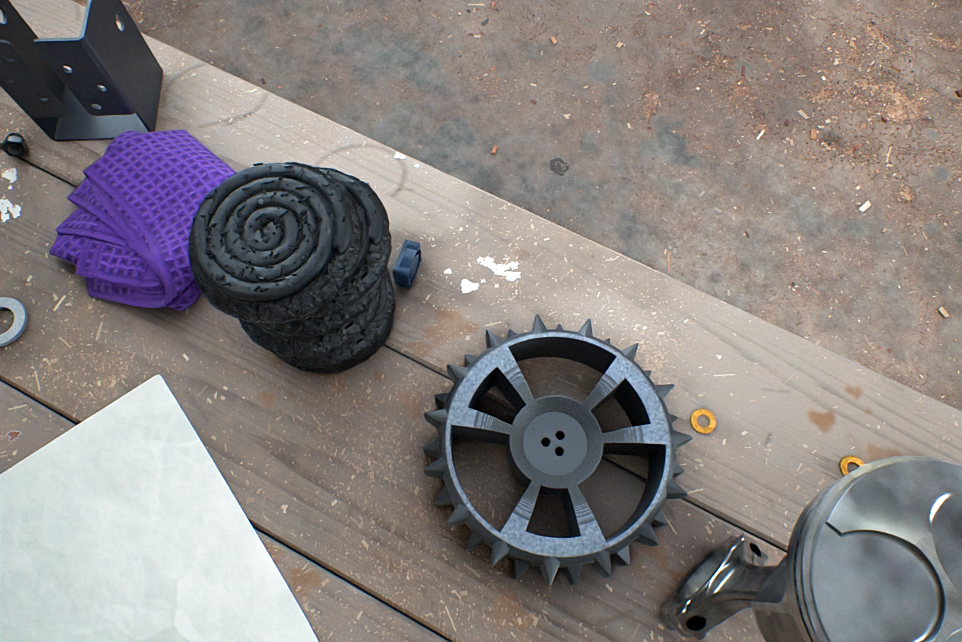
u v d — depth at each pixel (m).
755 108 1.724
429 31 1.798
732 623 0.506
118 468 0.539
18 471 0.537
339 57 1.764
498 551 0.474
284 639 0.497
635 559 0.521
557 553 0.473
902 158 1.677
